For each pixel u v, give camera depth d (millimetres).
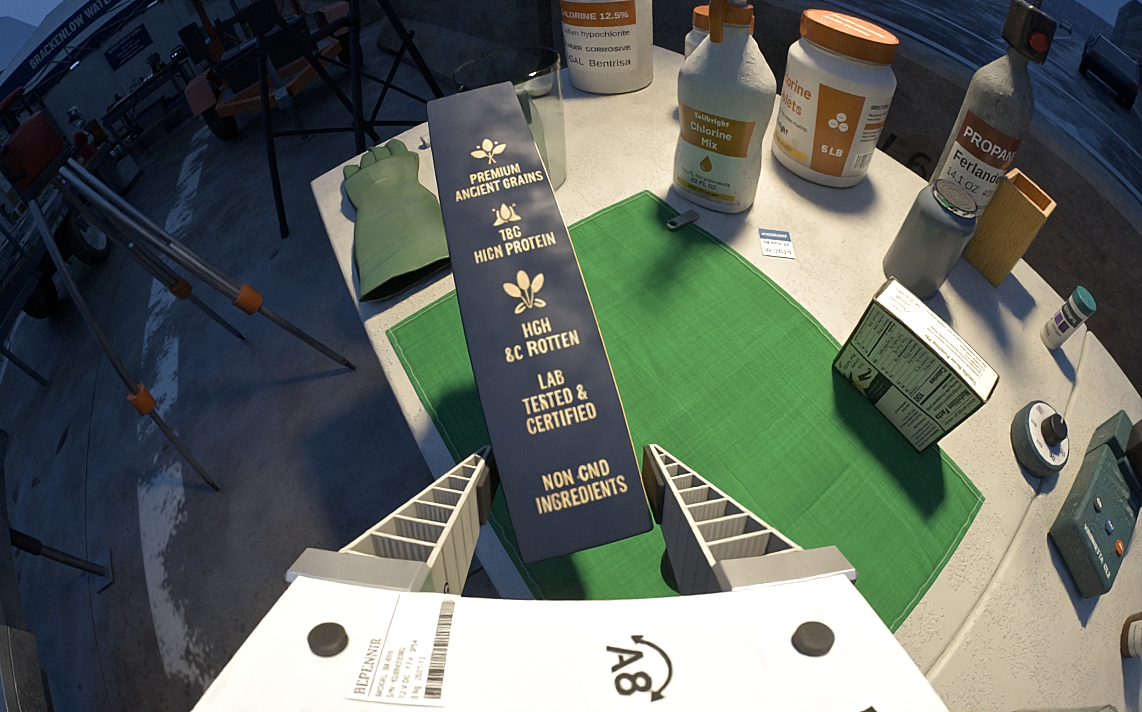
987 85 217
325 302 1519
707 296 375
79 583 973
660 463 143
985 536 224
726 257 398
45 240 525
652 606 60
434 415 347
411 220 455
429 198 489
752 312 361
